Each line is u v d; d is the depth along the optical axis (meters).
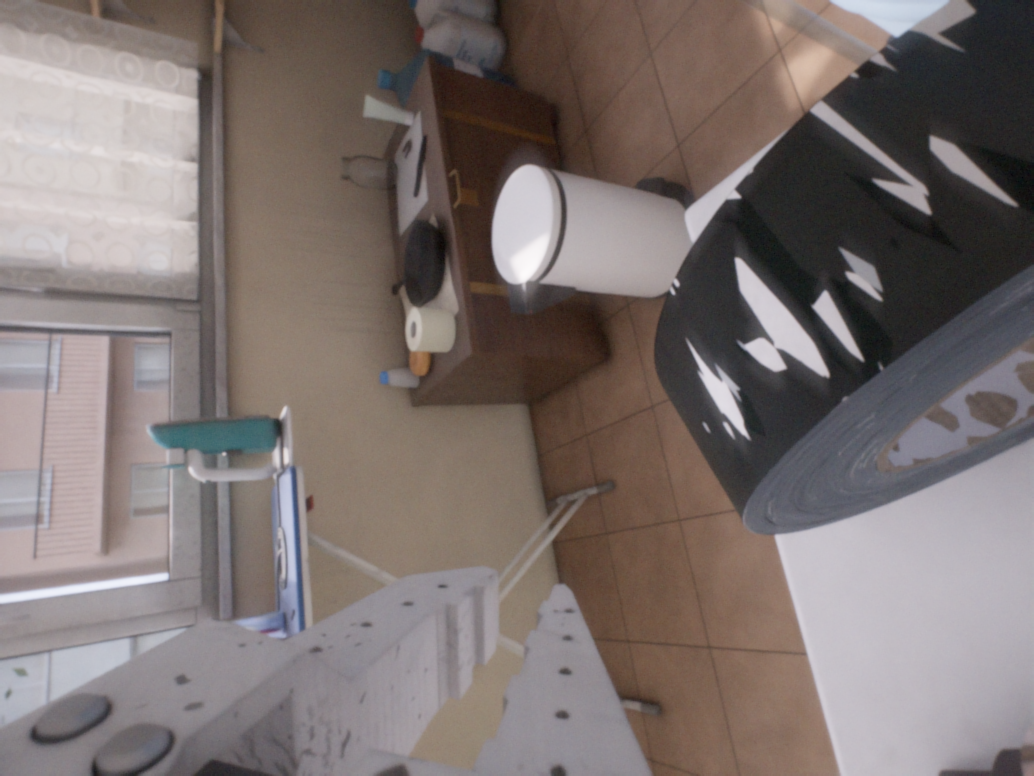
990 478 0.179
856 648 0.216
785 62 1.160
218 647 0.067
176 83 1.720
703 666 1.343
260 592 1.441
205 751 0.054
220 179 1.711
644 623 1.517
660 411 1.468
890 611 0.205
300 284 1.765
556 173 1.204
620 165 1.604
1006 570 0.176
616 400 1.618
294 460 1.586
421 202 1.673
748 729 1.234
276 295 1.716
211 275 1.689
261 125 1.879
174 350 1.554
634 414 1.554
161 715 0.055
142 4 1.810
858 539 0.215
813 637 0.231
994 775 0.162
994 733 0.178
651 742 1.492
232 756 0.071
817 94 1.100
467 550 1.748
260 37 1.991
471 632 0.106
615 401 1.622
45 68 1.467
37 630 1.233
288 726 0.065
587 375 1.735
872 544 0.211
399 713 0.088
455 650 0.102
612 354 1.634
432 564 1.681
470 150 1.615
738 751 1.256
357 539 1.600
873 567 0.211
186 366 1.556
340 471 1.638
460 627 0.102
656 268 1.337
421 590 0.107
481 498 1.829
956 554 0.187
